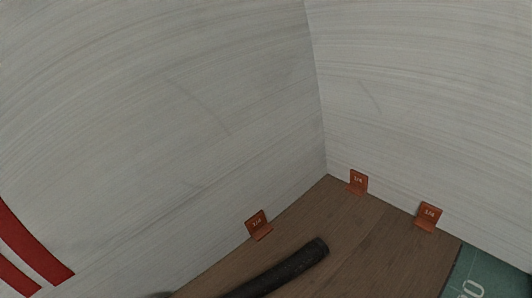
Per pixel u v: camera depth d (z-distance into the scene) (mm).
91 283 202
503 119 145
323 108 380
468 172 209
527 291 119
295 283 282
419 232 288
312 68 337
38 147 135
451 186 240
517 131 134
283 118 334
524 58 97
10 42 83
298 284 280
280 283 264
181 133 239
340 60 296
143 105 200
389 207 348
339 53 290
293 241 345
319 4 264
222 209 316
